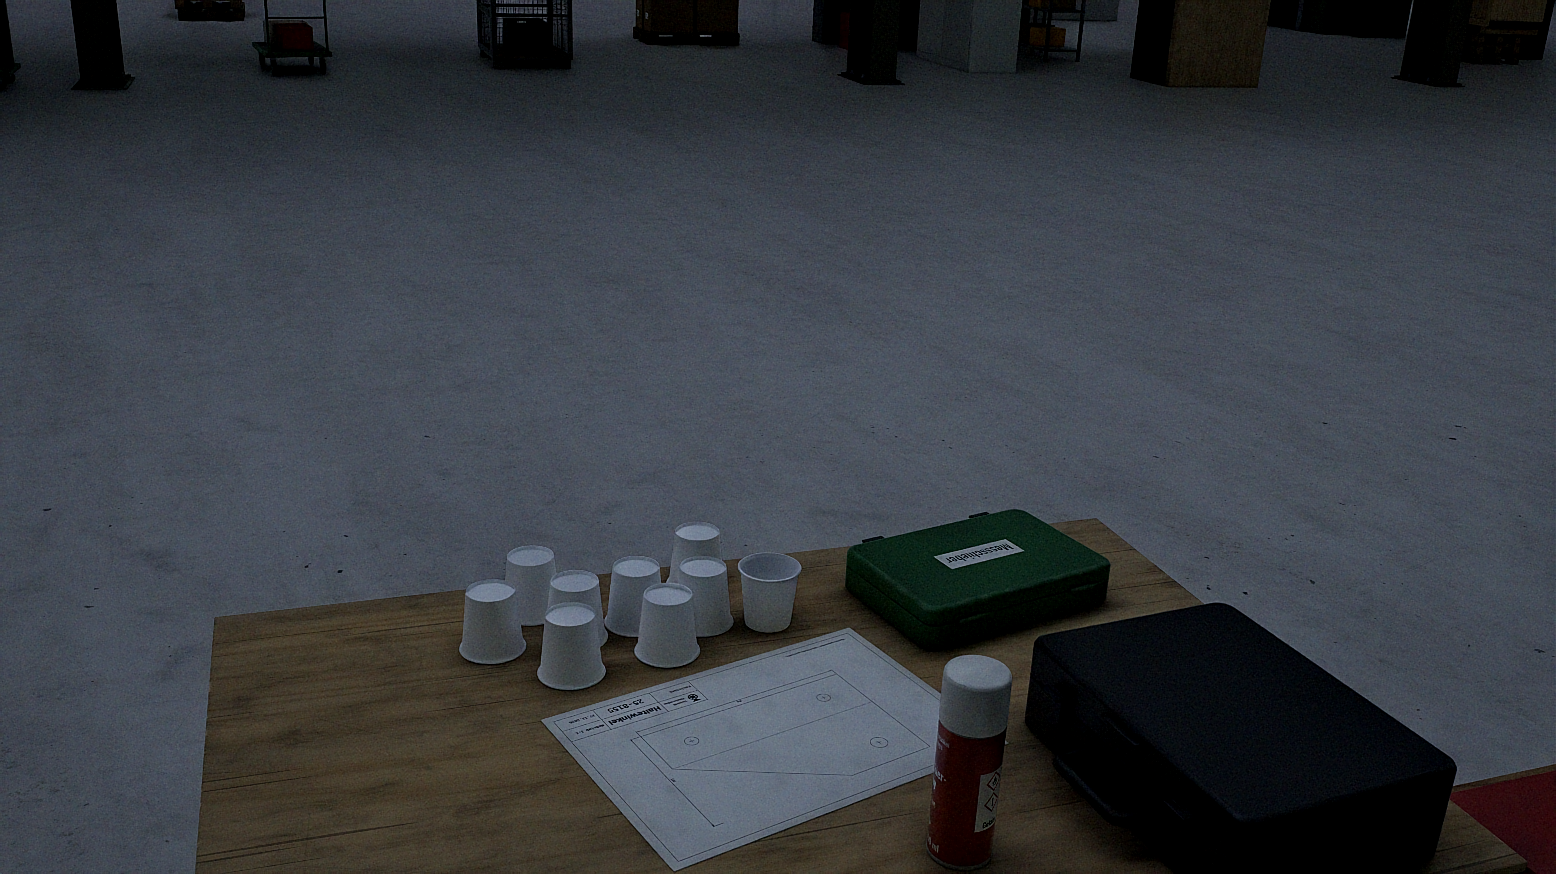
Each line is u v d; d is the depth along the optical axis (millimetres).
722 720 1549
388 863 1301
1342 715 1405
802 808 1406
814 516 4430
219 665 1611
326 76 13525
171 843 2810
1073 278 7373
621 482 4617
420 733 1502
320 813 1366
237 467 4599
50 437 4771
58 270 6734
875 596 1788
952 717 1277
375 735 1494
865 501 4555
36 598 3722
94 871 2719
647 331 6186
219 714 1518
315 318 6168
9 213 7792
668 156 10200
